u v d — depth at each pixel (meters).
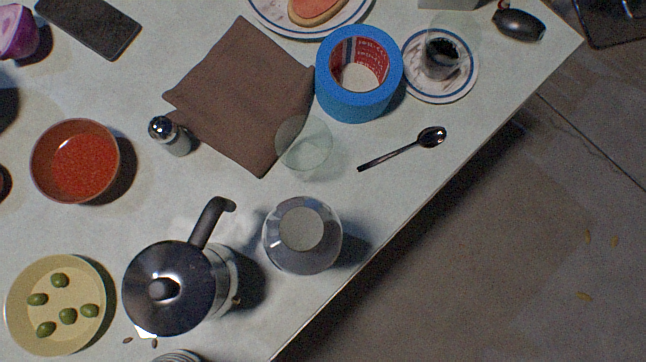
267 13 0.630
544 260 1.325
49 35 0.634
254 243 0.583
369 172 0.604
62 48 0.630
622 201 1.363
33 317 0.557
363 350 1.268
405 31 0.644
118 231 0.583
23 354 0.552
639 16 1.265
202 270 0.409
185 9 0.645
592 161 1.385
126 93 0.619
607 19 1.363
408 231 1.334
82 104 0.615
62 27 0.625
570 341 1.282
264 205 0.593
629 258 1.330
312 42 0.638
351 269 0.579
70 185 0.575
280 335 0.562
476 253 1.325
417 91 0.615
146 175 0.598
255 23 0.643
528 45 0.643
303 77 0.595
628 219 1.353
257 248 0.582
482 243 1.331
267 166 0.589
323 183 0.600
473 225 1.341
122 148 0.604
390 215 0.593
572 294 1.308
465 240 1.332
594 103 1.422
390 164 0.606
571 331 1.288
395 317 1.287
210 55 0.626
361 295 1.297
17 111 0.611
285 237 0.303
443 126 0.618
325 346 1.268
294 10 0.618
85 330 0.555
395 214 0.593
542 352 1.275
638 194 1.368
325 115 0.618
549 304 1.301
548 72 0.636
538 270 1.319
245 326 0.563
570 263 1.325
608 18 1.358
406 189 0.600
